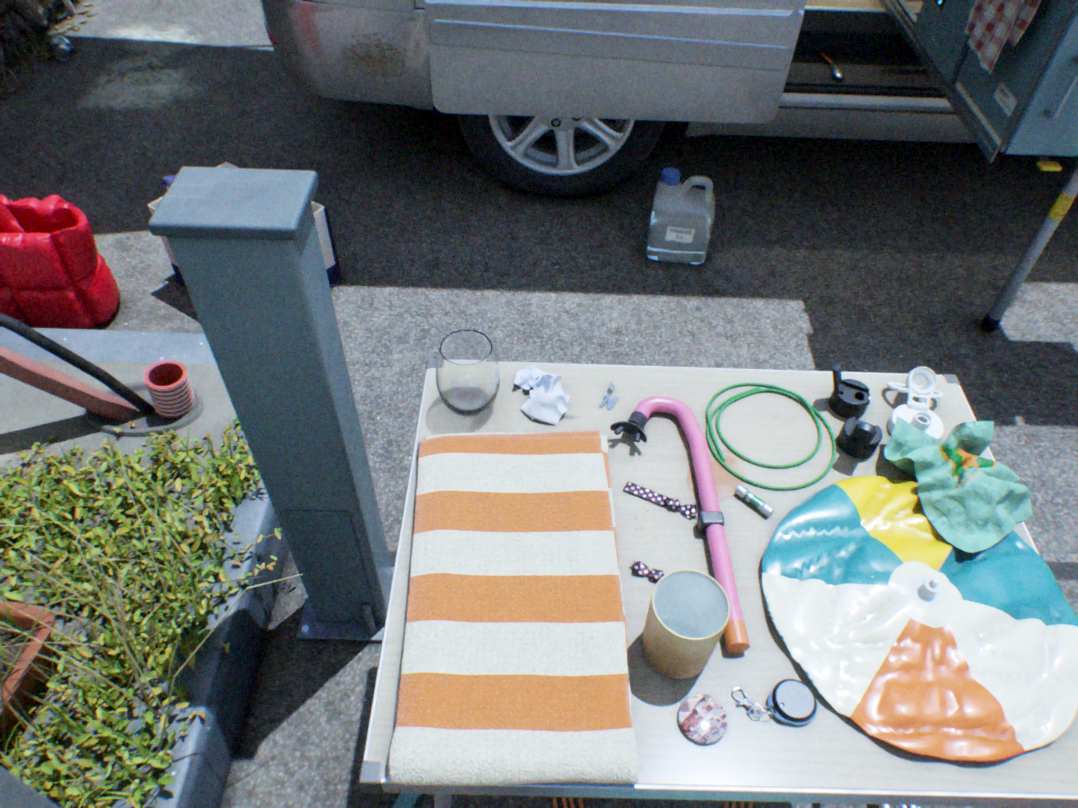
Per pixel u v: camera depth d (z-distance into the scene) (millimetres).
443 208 2663
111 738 1292
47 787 1227
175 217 903
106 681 1233
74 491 1583
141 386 1863
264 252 934
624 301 2365
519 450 1043
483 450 1042
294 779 1437
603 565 929
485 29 2158
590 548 945
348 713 1520
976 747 807
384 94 2442
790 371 1191
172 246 930
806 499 1024
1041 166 1792
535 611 891
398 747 780
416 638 866
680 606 888
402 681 837
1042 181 2888
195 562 1508
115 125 2965
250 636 1541
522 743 785
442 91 2308
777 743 819
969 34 1869
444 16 2139
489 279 2416
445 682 831
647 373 1178
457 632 870
